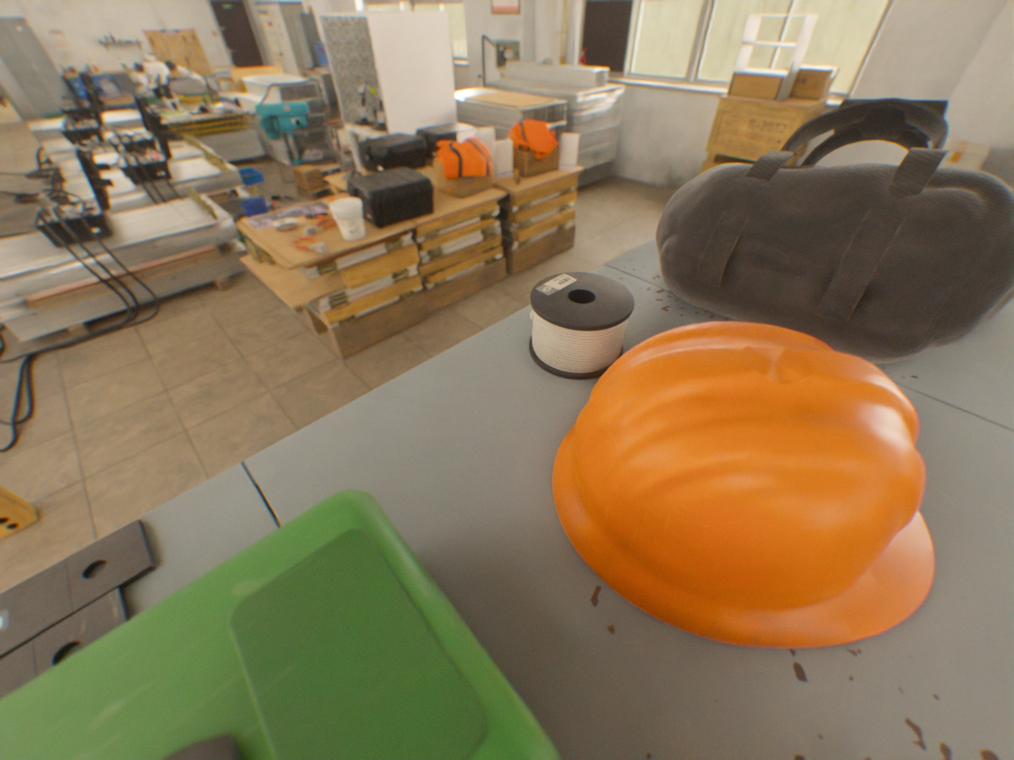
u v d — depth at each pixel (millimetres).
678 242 482
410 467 356
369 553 197
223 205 4714
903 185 365
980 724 226
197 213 3633
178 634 174
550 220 3839
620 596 277
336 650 167
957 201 338
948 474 346
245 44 11696
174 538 310
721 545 226
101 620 263
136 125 6681
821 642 251
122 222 3492
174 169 4641
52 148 5391
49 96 9433
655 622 265
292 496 335
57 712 155
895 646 254
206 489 341
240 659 167
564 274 464
